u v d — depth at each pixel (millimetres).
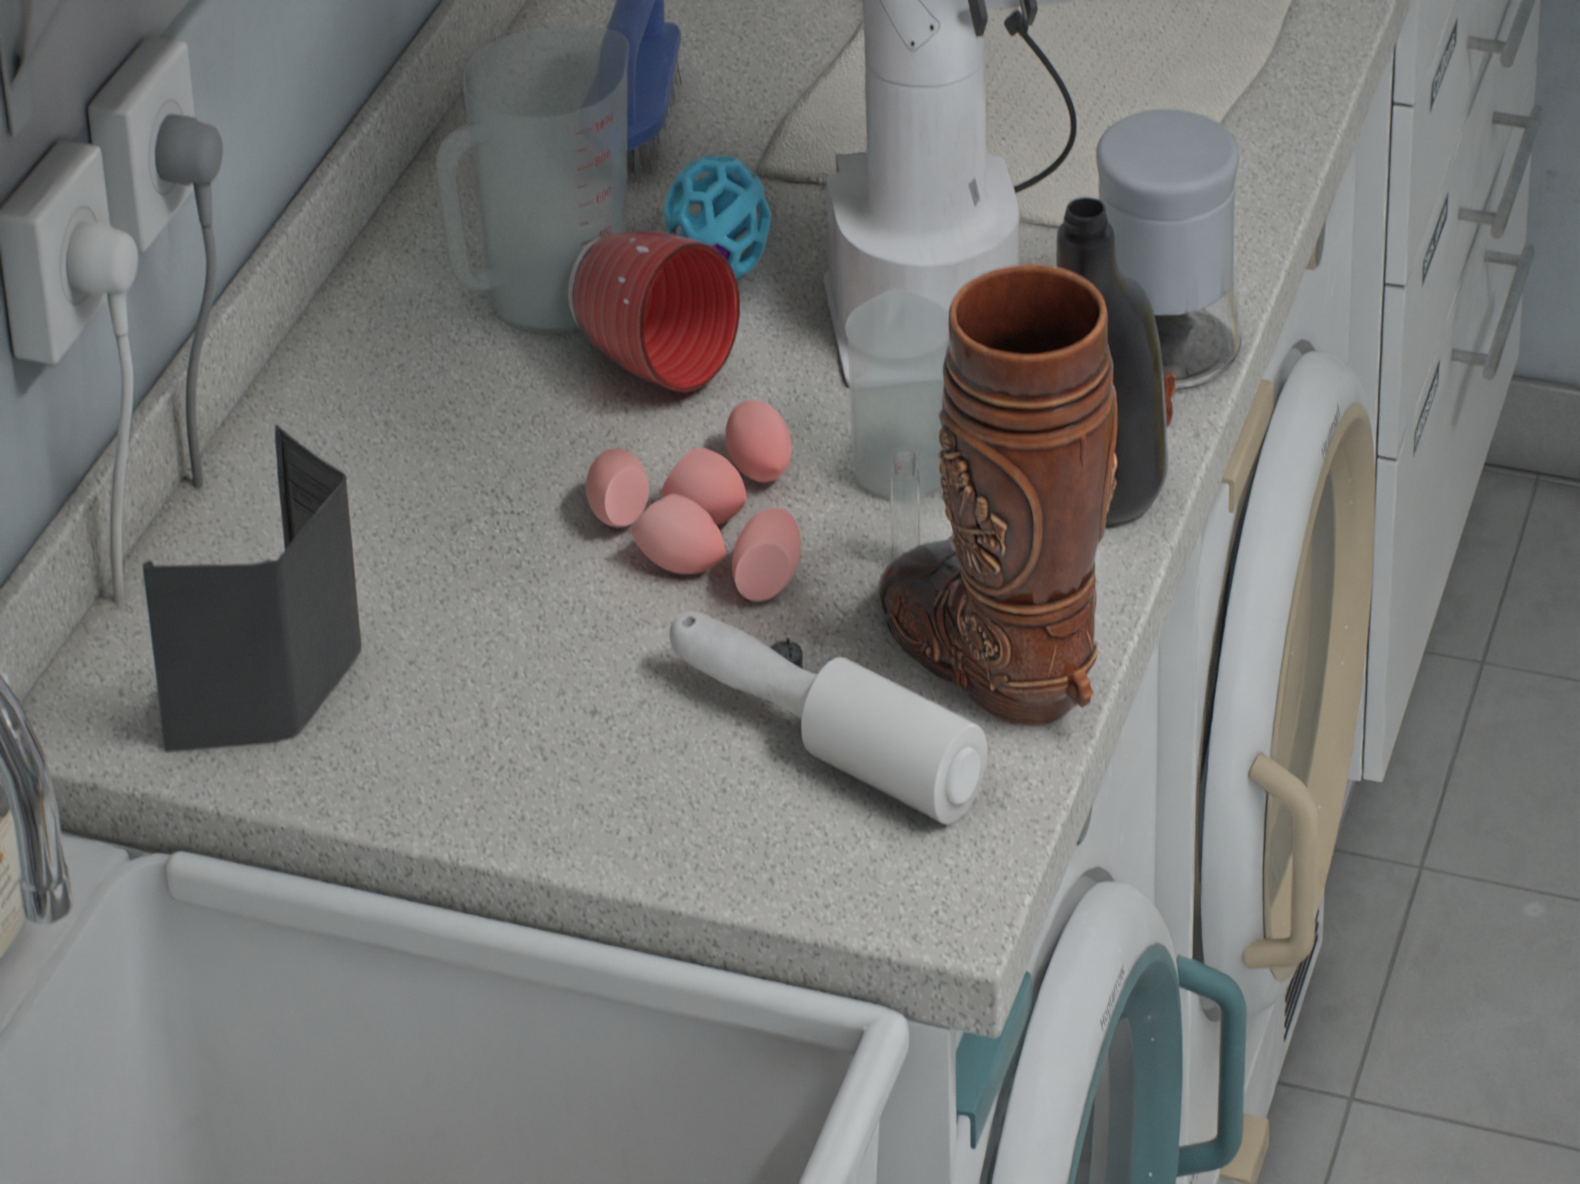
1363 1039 3732
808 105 3063
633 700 2539
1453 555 3994
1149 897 3036
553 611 2611
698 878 2409
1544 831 3942
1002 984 2342
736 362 2817
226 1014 2525
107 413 2655
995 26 3145
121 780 2499
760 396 2785
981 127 2753
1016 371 2372
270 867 2482
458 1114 2495
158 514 2708
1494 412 4141
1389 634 3674
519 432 2764
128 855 2517
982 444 2398
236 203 2797
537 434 2761
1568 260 4272
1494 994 3771
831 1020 2361
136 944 2505
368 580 2644
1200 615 3055
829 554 2646
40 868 2095
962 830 2433
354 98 2961
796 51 3136
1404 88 3425
